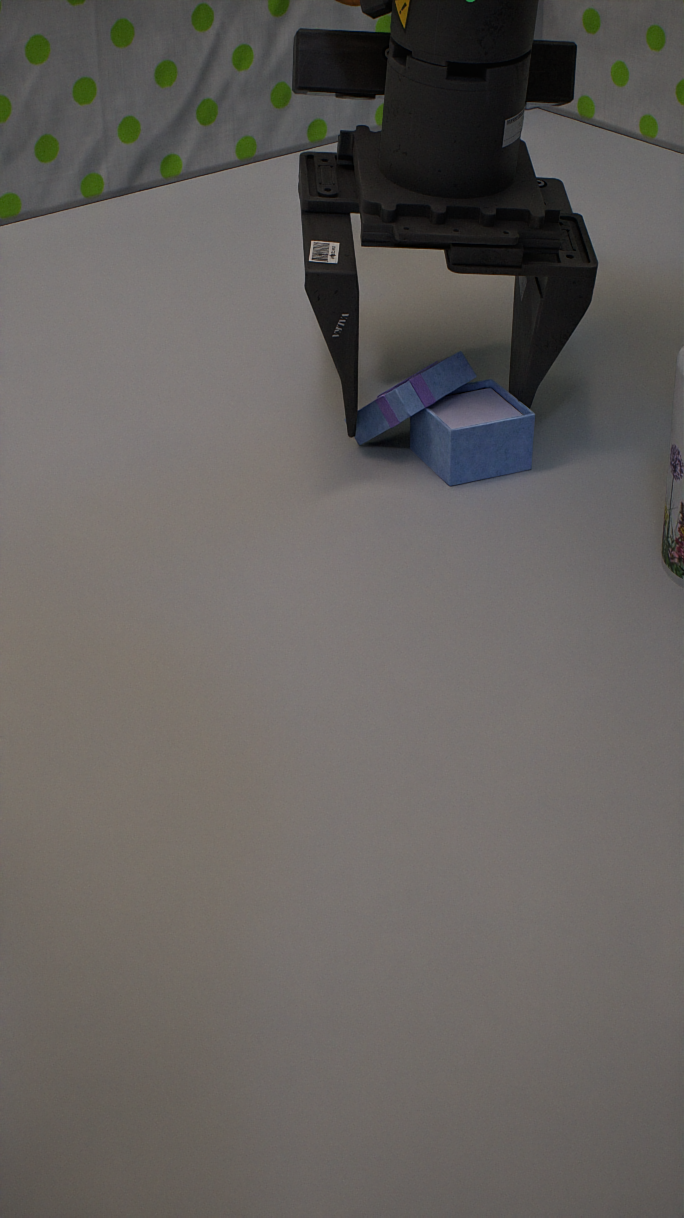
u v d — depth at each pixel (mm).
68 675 648
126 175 1085
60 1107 475
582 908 540
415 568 710
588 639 666
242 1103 476
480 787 591
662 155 1145
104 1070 486
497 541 728
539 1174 455
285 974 517
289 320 923
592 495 761
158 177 1099
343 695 636
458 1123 470
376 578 704
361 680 644
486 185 744
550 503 755
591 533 733
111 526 741
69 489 769
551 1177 454
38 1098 478
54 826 575
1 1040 496
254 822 576
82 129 1053
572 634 669
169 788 591
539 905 541
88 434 813
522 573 707
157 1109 474
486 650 660
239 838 569
